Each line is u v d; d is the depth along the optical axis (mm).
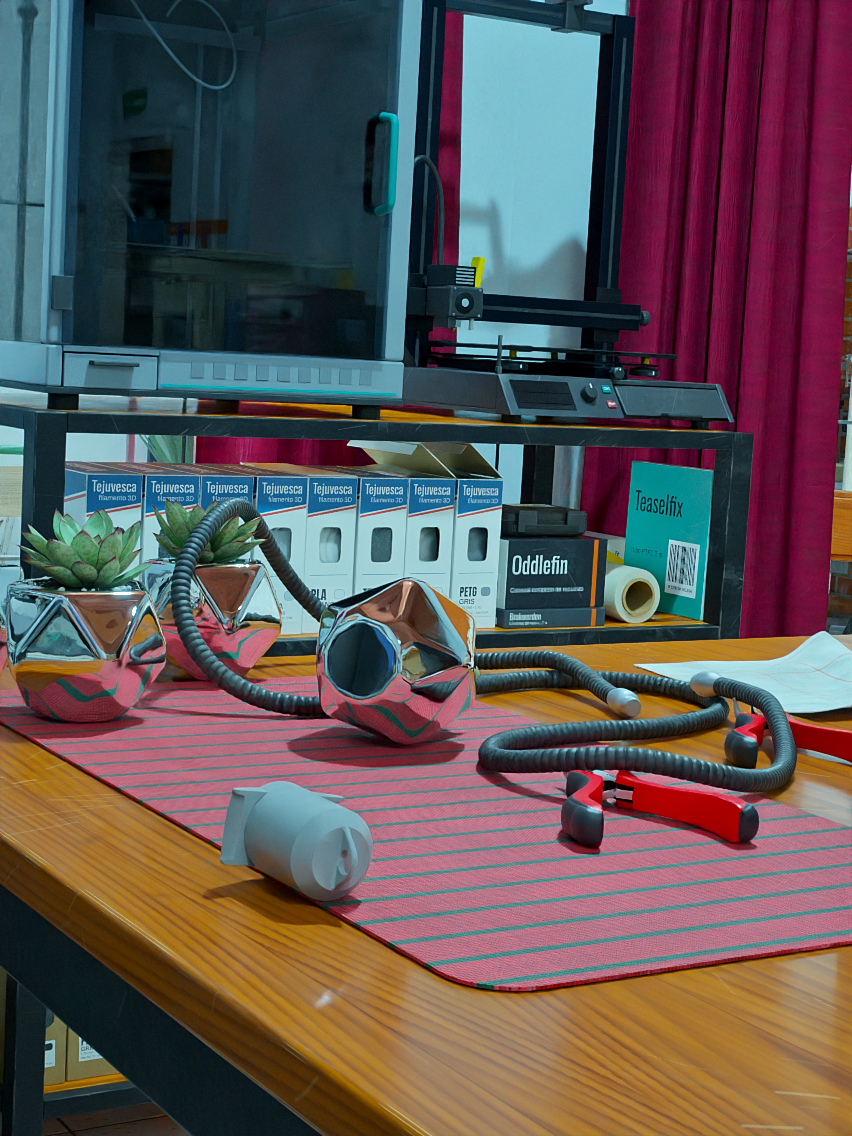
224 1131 645
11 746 981
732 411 3428
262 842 741
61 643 1012
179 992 660
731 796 869
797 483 3365
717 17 3340
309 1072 580
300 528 2574
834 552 3485
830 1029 630
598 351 2893
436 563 2695
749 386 3342
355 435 2549
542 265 3554
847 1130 547
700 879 795
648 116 3366
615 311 3134
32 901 780
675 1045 607
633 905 752
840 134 3297
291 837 725
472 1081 568
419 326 2975
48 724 1031
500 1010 630
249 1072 615
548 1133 533
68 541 1052
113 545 1030
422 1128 532
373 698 991
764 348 3336
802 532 3368
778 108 3291
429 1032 606
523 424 2743
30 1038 2418
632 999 648
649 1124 543
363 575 2634
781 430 3423
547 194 3540
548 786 950
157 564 1182
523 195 3550
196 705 1106
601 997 648
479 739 1054
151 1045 696
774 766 978
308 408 2900
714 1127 544
